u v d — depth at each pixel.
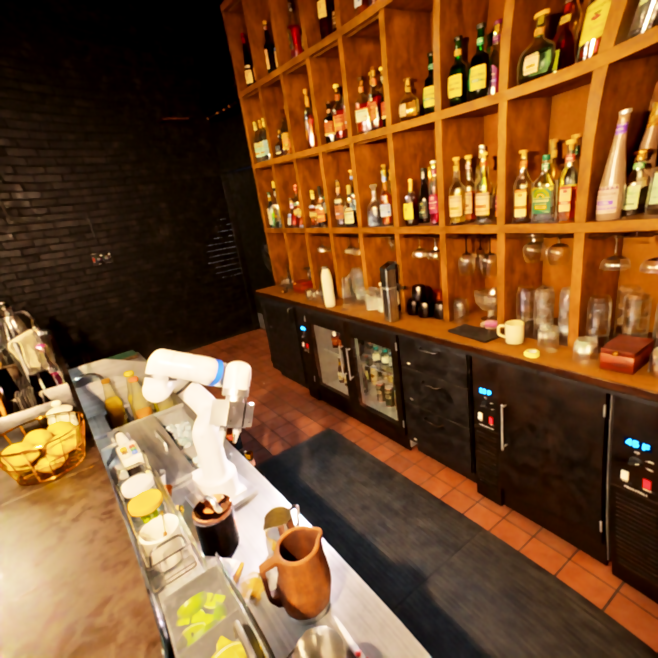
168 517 0.944
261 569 0.943
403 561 2.019
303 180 3.223
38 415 1.363
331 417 3.330
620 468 1.690
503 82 1.791
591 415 1.696
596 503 1.805
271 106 3.328
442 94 2.043
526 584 1.853
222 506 1.186
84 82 4.296
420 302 2.528
